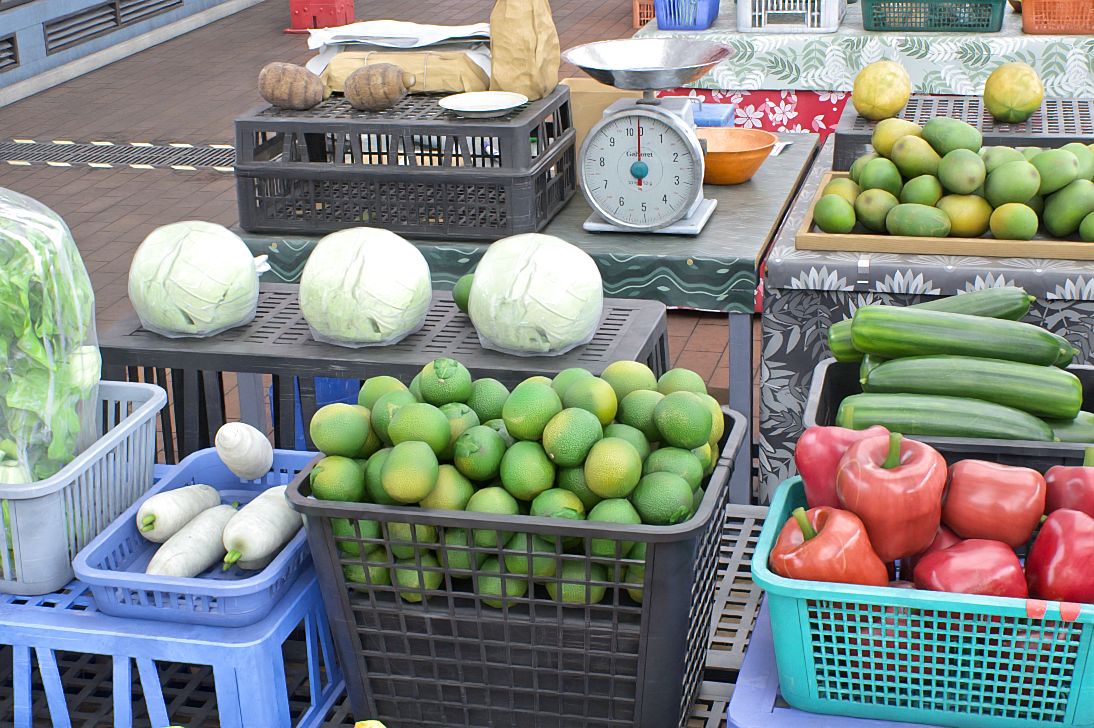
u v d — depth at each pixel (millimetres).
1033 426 1646
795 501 1572
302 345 1944
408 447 1510
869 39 5288
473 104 3487
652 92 3412
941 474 1426
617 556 1485
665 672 1531
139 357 1961
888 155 3458
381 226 3459
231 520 1616
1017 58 5195
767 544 1457
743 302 3291
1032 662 1377
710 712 1688
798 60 5356
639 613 1556
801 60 5353
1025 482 1440
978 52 5216
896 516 1415
